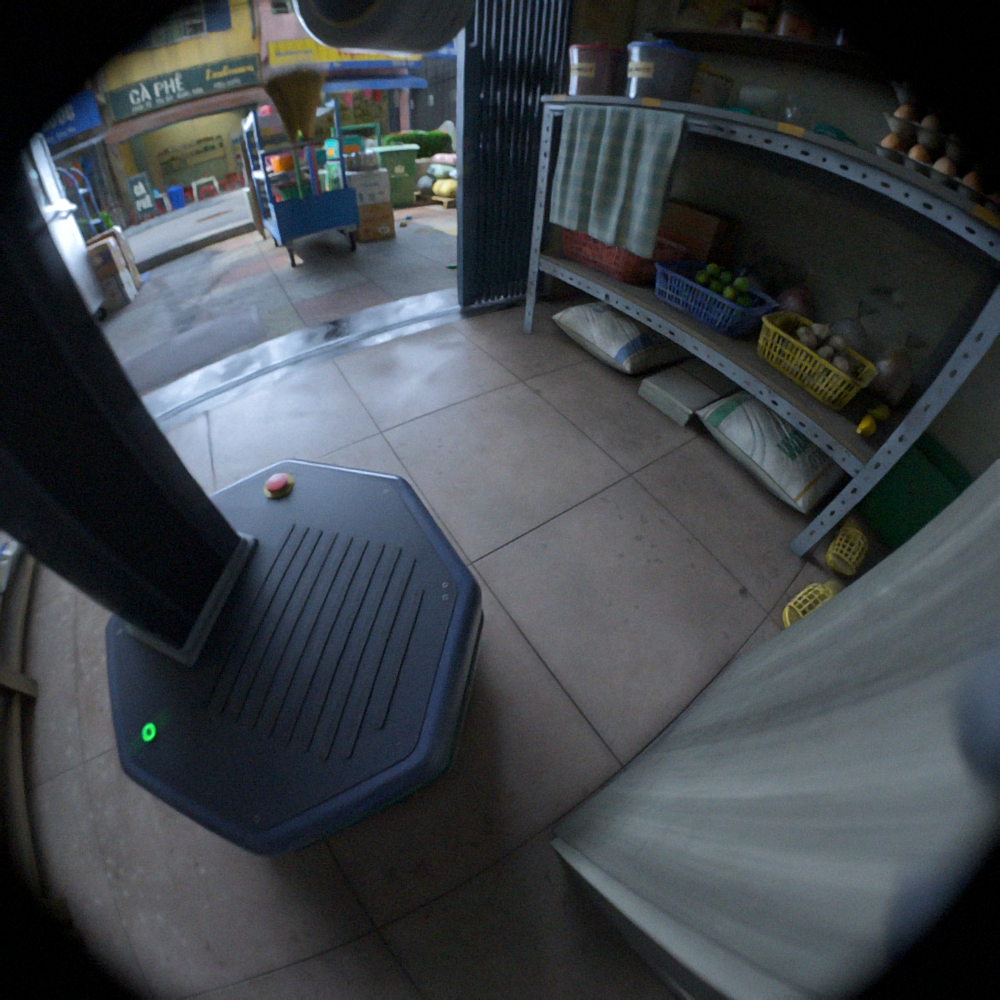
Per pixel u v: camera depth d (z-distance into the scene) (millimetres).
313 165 1504
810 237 755
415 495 511
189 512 334
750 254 943
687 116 460
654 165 562
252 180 2065
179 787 265
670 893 159
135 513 264
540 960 339
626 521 807
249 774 287
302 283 1654
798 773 177
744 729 316
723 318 812
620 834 297
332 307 1436
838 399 610
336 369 1126
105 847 335
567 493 847
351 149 2331
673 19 586
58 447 179
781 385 667
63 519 192
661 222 970
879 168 290
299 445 910
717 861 159
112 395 219
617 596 700
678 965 112
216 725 310
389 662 371
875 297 686
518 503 823
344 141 2246
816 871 97
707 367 1144
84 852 315
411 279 1633
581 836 360
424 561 445
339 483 511
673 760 398
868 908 60
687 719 524
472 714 565
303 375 1107
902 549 299
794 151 384
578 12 626
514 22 623
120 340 1414
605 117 579
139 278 2009
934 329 579
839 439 588
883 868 70
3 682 375
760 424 856
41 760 382
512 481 861
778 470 815
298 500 491
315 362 1153
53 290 141
